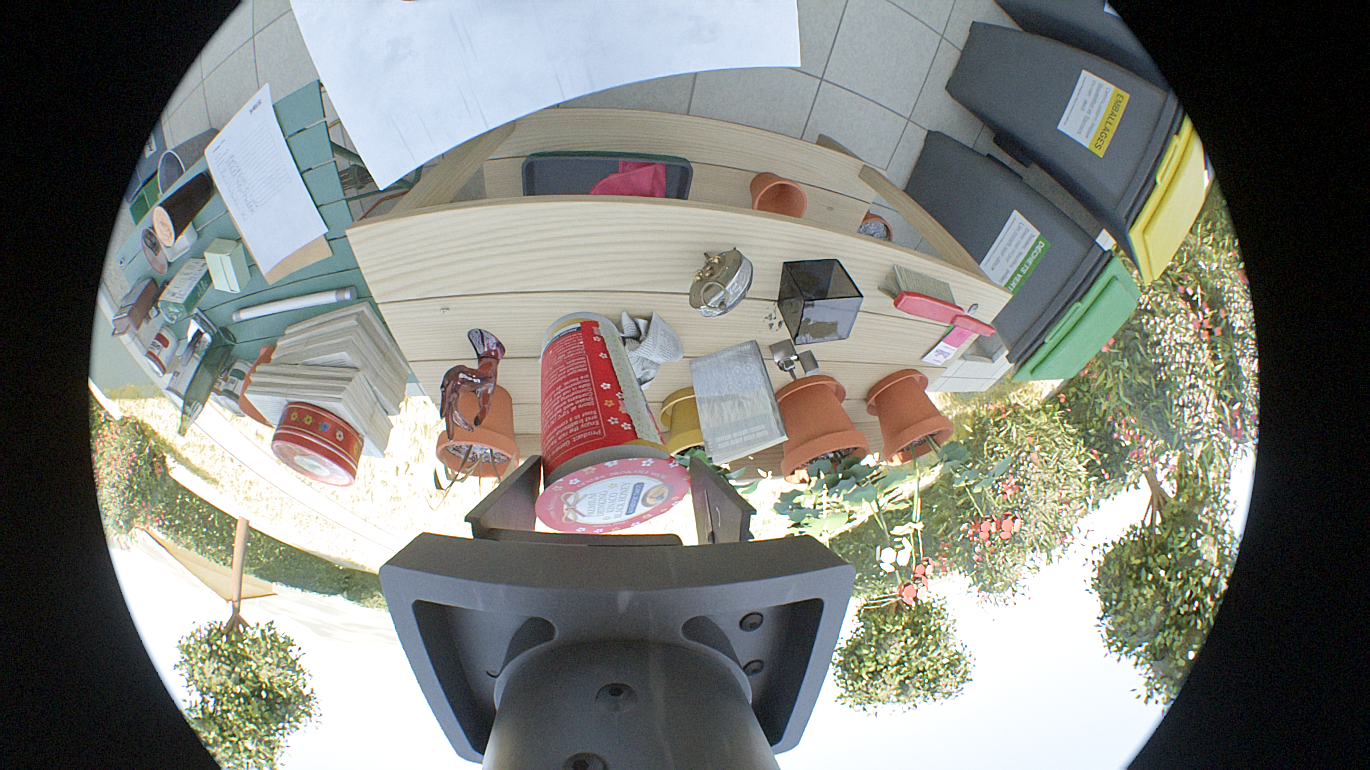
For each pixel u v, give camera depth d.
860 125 0.895
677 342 0.493
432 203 0.342
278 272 0.345
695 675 0.051
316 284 0.412
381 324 0.529
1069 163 0.365
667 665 0.051
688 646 0.059
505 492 0.099
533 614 0.054
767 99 0.840
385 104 0.162
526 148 0.670
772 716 0.074
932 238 0.600
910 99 0.773
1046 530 2.174
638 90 0.797
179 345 0.292
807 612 0.069
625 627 0.057
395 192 0.869
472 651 0.065
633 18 0.161
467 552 0.062
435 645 0.055
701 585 0.059
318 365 0.428
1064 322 0.506
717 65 0.201
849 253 0.408
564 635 0.055
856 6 0.517
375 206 0.872
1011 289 0.689
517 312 0.431
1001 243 0.693
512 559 0.063
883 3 0.482
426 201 0.325
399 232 0.294
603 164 0.718
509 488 0.104
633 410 0.154
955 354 0.636
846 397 0.724
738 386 0.505
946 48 0.555
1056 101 0.305
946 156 0.816
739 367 0.520
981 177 0.697
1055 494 2.027
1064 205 0.681
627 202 0.332
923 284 0.433
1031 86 0.359
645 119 0.662
